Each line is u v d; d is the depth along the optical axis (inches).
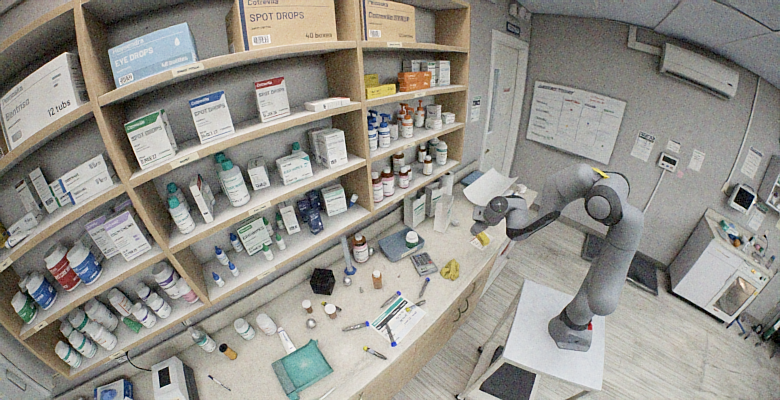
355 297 40.95
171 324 20.30
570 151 90.33
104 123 10.91
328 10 21.80
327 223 36.64
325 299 40.65
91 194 12.22
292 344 32.54
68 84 7.42
